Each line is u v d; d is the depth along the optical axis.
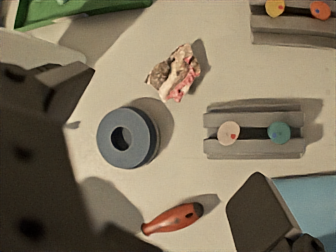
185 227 0.278
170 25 0.296
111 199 0.329
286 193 0.244
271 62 0.259
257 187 0.094
